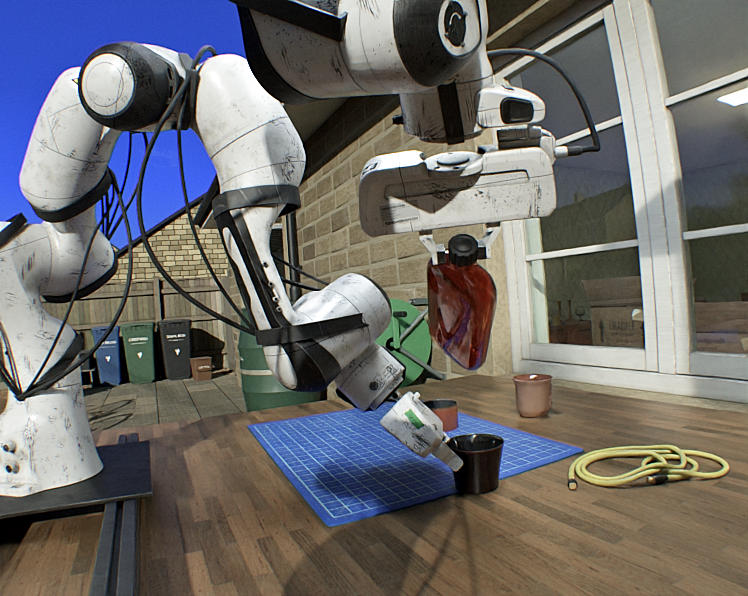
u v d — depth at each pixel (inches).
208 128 21.30
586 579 16.15
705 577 14.96
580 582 16.02
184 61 20.94
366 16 11.90
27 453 23.44
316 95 15.06
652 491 22.57
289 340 21.74
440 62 12.61
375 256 106.57
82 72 18.86
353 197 115.25
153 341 315.25
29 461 23.42
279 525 23.36
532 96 16.44
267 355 22.98
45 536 21.74
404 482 28.05
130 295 342.24
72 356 26.04
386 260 102.17
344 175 119.14
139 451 31.05
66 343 25.89
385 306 24.87
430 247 20.31
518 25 61.73
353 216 115.94
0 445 23.87
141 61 18.89
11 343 24.12
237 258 21.99
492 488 25.42
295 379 22.30
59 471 24.30
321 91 14.62
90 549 20.56
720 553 16.19
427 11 11.66
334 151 124.30
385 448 35.03
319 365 22.04
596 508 21.80
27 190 22.81
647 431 32.11
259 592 17.28
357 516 23.81
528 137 17.97
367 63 12.71
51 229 25.88
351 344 23.46
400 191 18.84
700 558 16.11
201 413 213.19
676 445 28.43
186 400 246.01
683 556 16.45
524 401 39.83
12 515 20.55
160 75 19.47
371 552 20.15
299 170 22.69
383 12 11.64
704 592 14.20
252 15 13.64
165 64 19.65
